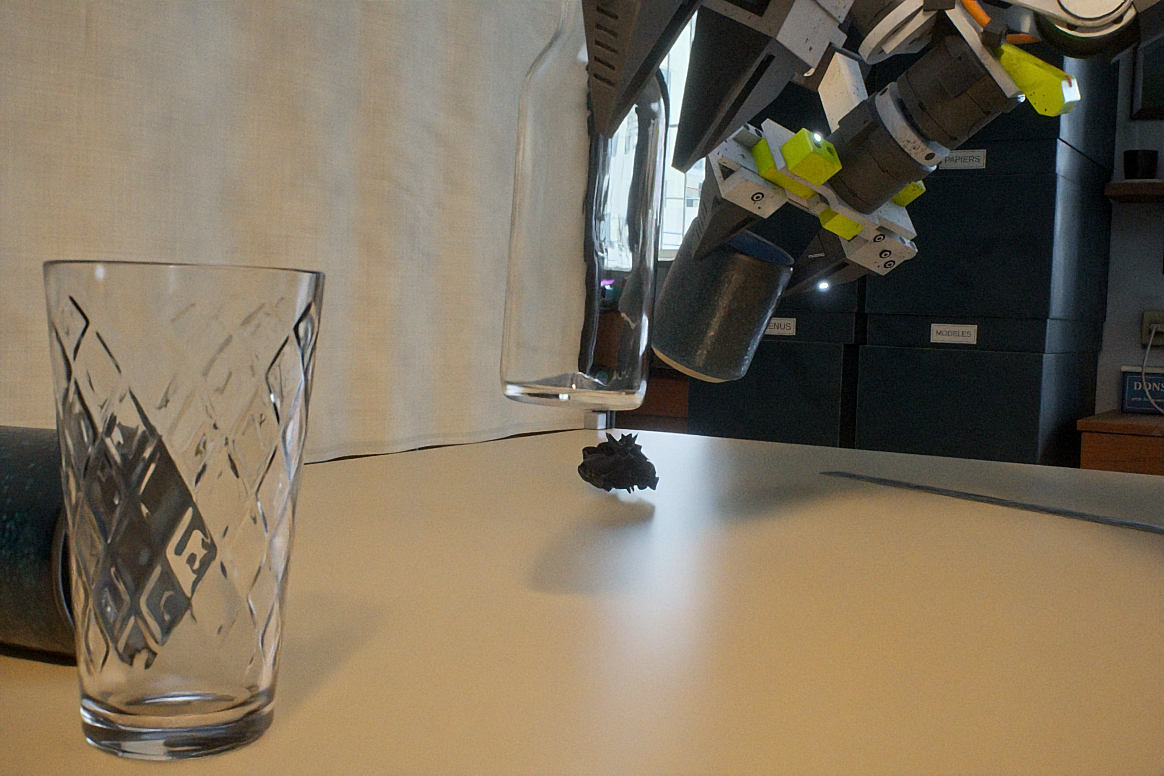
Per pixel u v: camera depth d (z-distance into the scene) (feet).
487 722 1.361
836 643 1.743
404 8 3.700
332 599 1.894
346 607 1.848
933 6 2.543
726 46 1.686
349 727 1.330
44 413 2.774
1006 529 2.760
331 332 3.524
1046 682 1.589
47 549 1.419
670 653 1.662
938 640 1.779
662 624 1.814
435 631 1.731
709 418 8.147
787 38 1.669
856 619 1.886
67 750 1.234
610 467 3.055
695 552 2.368
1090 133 7.556
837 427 7.719
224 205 3.216
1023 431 6.944
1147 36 2.534
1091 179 7.739
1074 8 2.452
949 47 2.564
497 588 2.007
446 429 4.029
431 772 1.210
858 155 2.700
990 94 2.544
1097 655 1.729
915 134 2.636
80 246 2.802
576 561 2.244
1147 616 1.974
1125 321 8.405
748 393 8.007
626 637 1.735
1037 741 1.363
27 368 2.740
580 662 1.605
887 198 2.764
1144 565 2.398
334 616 1.793
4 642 1.522
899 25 2.593
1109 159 8.165
